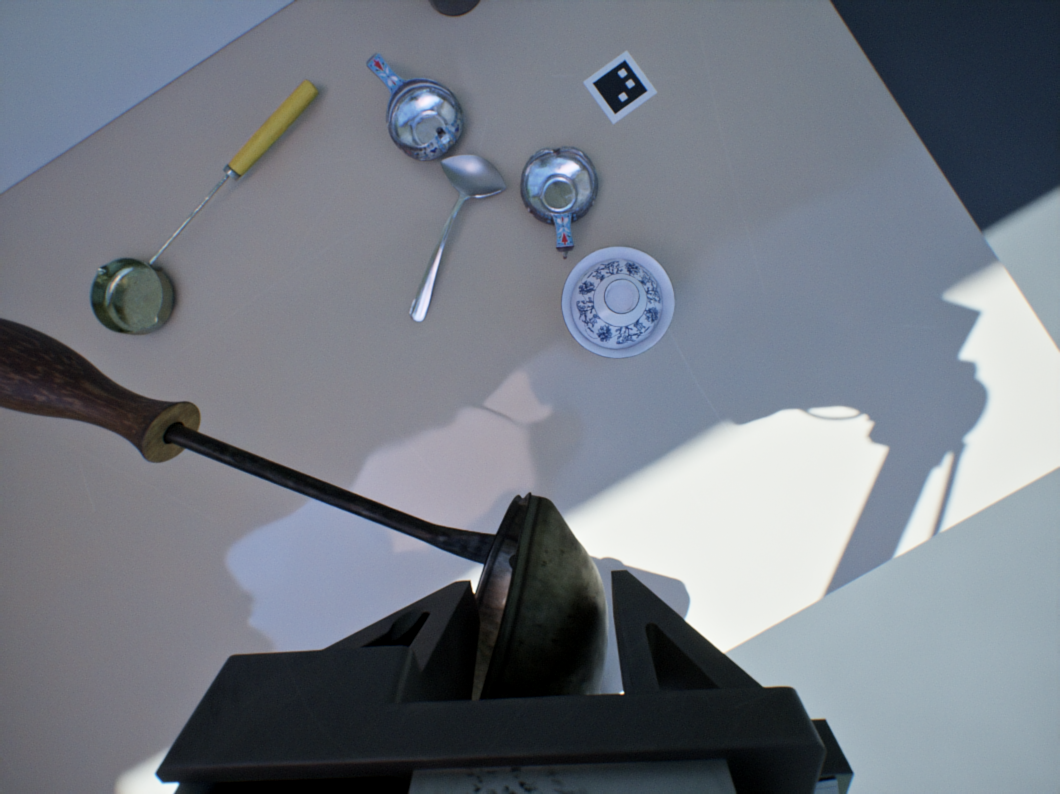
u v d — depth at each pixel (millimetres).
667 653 99
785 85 459
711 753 56
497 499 471
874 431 450
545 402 470
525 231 473
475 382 474
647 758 57
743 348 459
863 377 451
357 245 483
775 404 456
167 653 490
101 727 494
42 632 499
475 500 473
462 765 59
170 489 492
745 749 56
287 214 488
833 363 453
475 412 474
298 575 483
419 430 477
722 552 457
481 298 475
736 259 460
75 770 495
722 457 459
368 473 480
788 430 455
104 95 475
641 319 395
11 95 432
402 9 484
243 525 487
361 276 483
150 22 439
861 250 453
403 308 480
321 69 488
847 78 456
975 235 447
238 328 490
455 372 476
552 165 465
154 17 438
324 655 73
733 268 460
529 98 474
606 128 469
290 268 487
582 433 467
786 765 57
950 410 446
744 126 461
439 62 481
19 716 500
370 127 484
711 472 459
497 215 475
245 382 489
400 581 476
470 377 475
